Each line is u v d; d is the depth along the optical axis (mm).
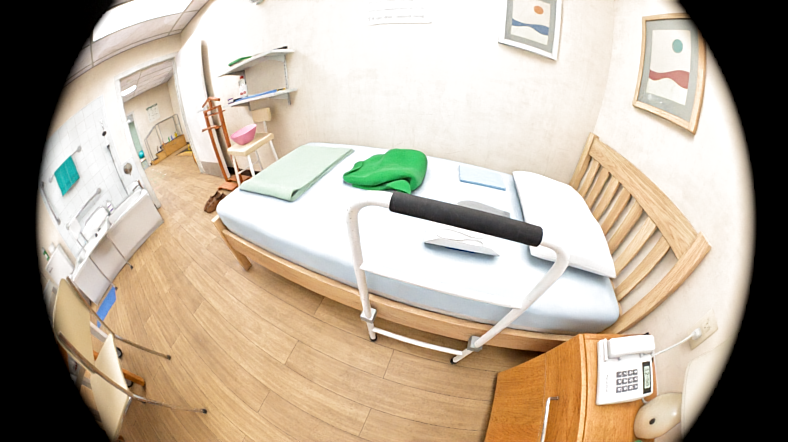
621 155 517
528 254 610
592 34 405
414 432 535
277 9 776
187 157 3159
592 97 654
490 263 583
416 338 882
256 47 1019
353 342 853
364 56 981
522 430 300
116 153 700
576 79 644
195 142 1878
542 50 622
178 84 1270
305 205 776
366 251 609
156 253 1049
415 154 945
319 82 1165
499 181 972
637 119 385
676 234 206
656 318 229
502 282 528
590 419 147
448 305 573
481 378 710
